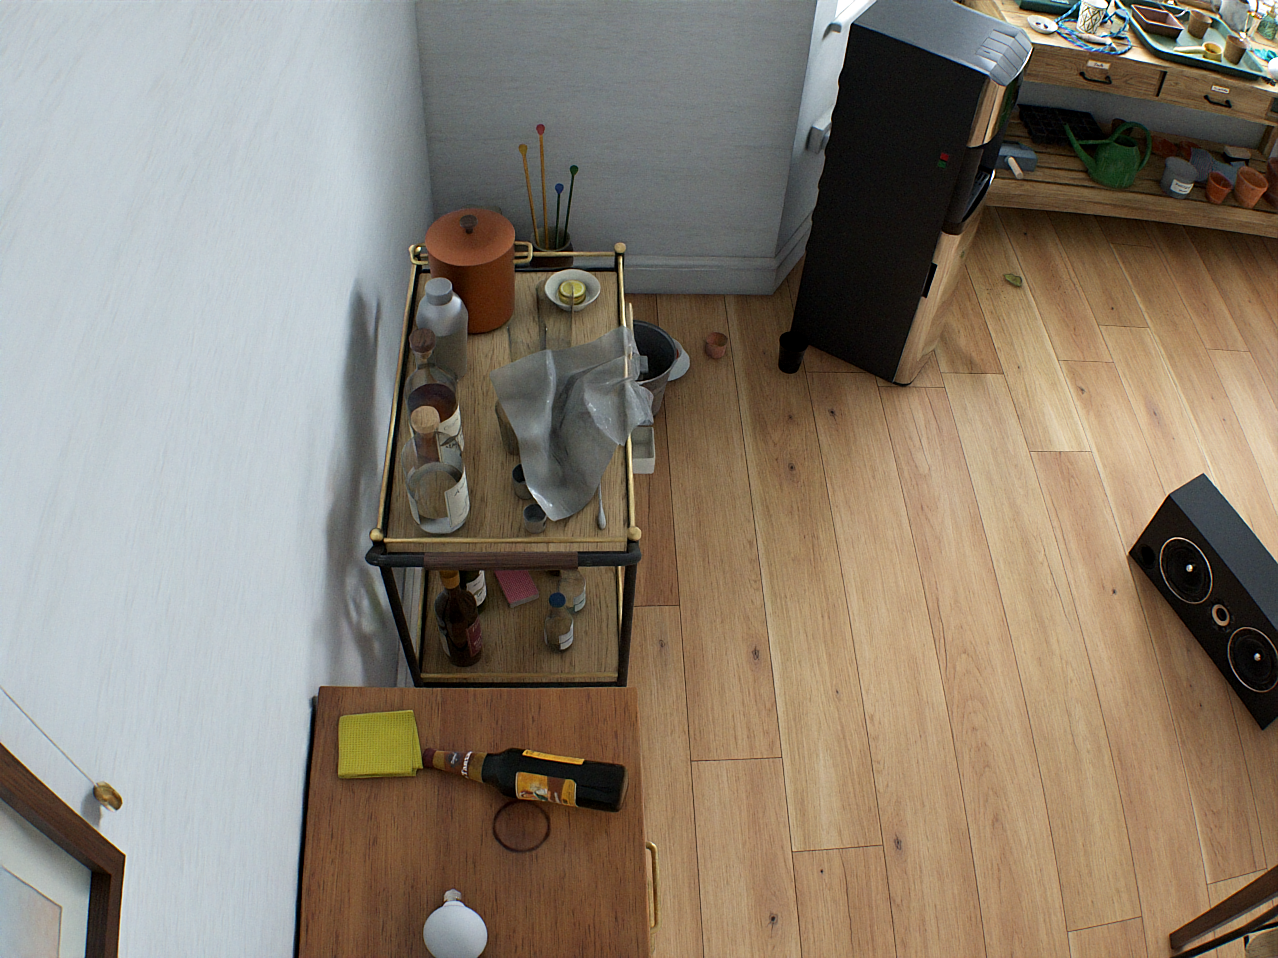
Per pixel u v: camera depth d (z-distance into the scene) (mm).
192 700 981
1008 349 3102
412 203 2488
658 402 2816
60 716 684
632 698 1512
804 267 2863
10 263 613
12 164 598
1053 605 2564
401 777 1419
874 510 2719
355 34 1714
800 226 3178
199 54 954
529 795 1368
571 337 1988
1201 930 1884
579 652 2118
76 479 735
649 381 2674
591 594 2200
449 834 1373
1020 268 3336
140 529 867
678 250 3052
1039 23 2779
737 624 2502
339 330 1709
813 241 2781
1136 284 3339
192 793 957
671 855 2156
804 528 2676
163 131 882
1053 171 3312
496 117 2653
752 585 2569
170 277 932
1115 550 2673
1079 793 2254
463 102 2608
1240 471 2864
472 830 1379
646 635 2475
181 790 927
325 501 1612
